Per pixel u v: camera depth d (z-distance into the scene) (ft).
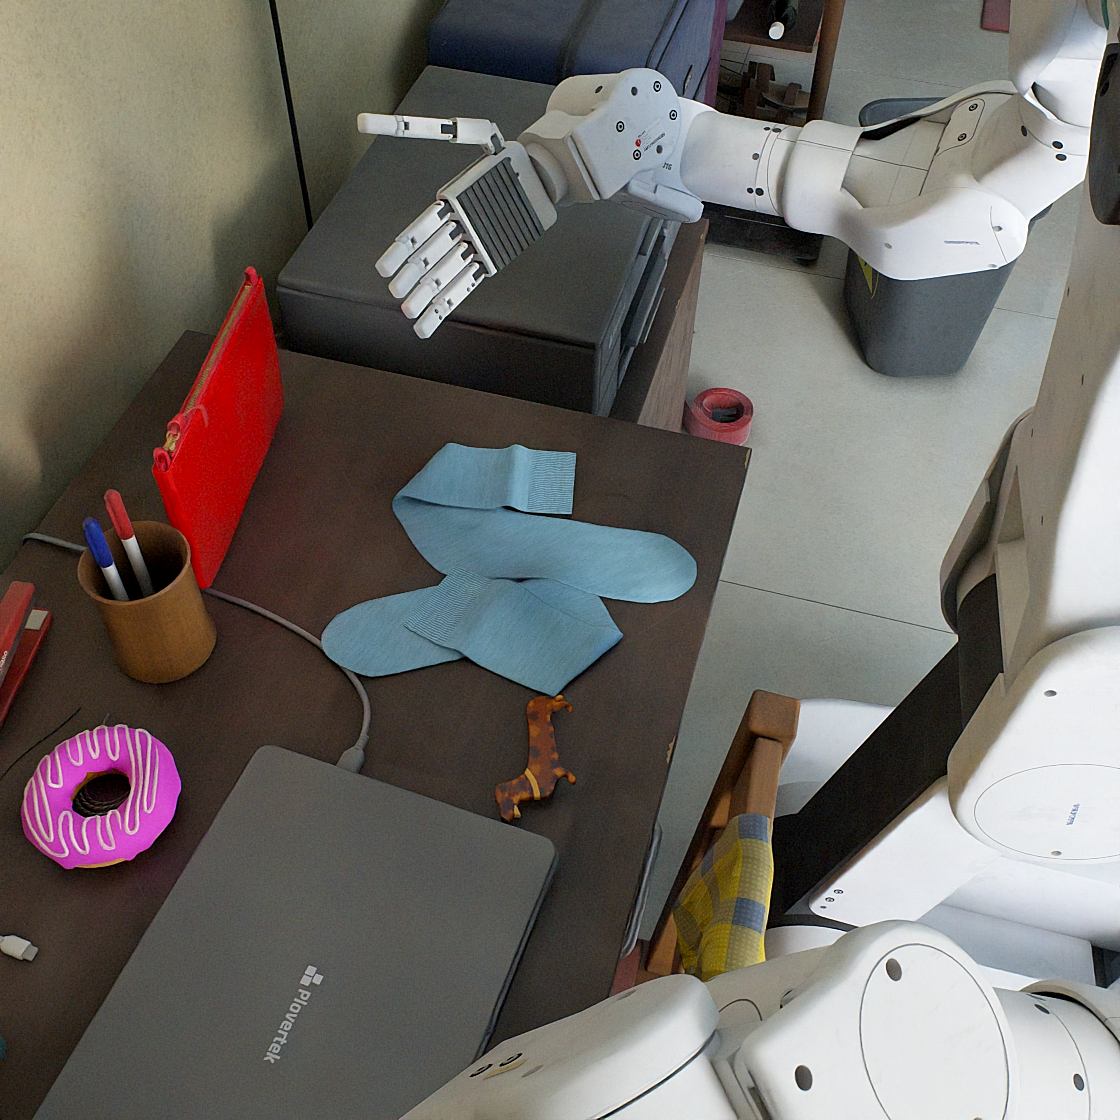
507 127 4.496
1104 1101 1.459
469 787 2.852
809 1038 1.198
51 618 3.123
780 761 2.534
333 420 3.629
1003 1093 1.299
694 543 3.347
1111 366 1.953
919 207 3.134
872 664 6.110
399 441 3.578
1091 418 2.075
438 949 2.531
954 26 10.379
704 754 5.759
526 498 3.426
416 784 2.854
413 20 5.538
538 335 3.784
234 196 4.298
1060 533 2.282
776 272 8.143
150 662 2.952
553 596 3.194
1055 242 8.421
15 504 3.466
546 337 3.781
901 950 1.309
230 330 3.145
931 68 9.916
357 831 2.699
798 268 8.175
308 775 2.787
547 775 2.811
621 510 3.420
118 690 3.005
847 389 7.414
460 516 3.384
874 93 9.646
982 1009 1.335
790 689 6.004
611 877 2.714
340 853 2.665
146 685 3.016
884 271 3.441
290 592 3.211
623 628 3.156
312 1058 2.386
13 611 2.980
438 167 4.320
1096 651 2.260
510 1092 1.176
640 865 2.734
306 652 3.089
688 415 7.066
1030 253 8.334
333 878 2.627
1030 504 2.475
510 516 3.387
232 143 4.201
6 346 3.272
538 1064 1.222
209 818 2.788
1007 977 3.685
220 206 4.218
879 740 3.405
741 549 6.579
